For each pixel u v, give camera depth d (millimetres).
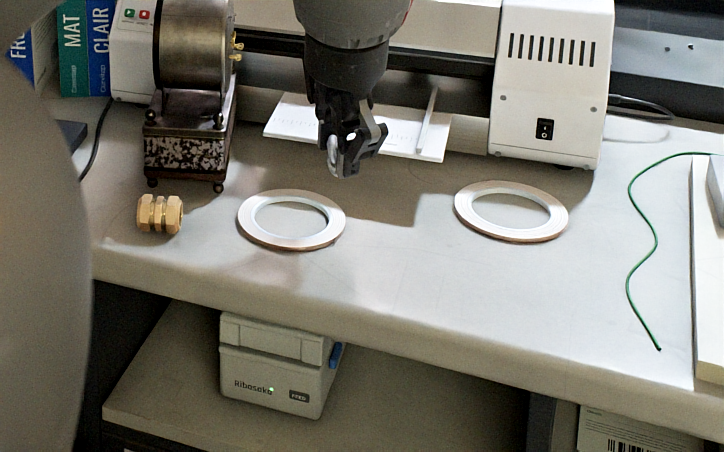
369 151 1052
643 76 1359
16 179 424
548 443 1035
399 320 1009
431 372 1280
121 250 1111
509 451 1174
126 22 1354
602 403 954
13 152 429
